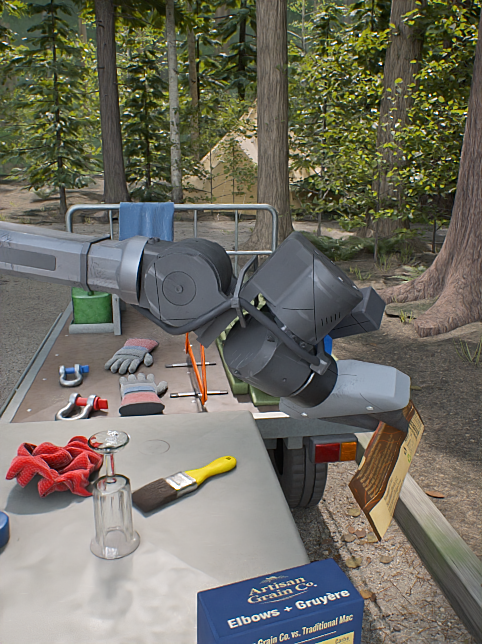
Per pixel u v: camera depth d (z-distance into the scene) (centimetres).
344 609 35.9
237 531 75.3
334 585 37.4
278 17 682.9
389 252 729.8
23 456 81.7
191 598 63.6
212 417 108.8
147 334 203.4
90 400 138.6
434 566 170.3
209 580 66.4
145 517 78.0
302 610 35.2
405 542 187.0
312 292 39.7
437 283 463.3
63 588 64.9
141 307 45.0
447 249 457.8
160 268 40.2
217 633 33.4
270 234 747.8
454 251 448.1
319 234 822.6
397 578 170.6
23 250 42.6
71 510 79.4
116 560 69.6
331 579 38.0
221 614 34.9
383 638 149.1
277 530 75.6
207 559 69.9
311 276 39.7
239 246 808.6
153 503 79.1
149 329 209.5
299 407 50.8
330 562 39.6
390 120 708.9
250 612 35.0
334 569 38.9
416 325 413.1
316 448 138.5
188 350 176.2
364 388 45.4
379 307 46.6
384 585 167.9
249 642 33.8
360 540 187.8
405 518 189.7
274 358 41.8
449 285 438.8
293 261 39.9
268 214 744.6
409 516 186.6
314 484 185.1
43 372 165.9
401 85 694.7
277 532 75.2
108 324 204.3
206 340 42.6
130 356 172.0
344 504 207.5
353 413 49.4
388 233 738.5
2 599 63.2
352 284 42.7
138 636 58.5
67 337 199.0
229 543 72.9
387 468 50.3
